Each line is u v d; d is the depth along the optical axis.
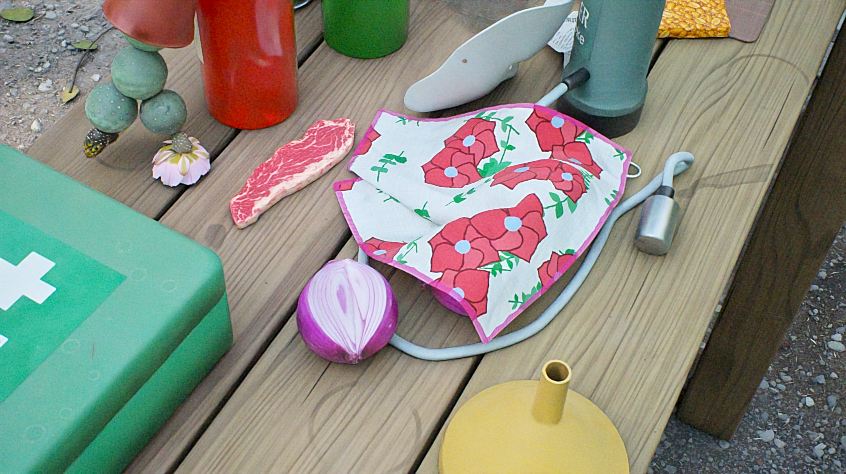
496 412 0.704
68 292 0.691
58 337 0.669
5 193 0.744
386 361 0.779
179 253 0.716
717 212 0.886
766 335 1.463
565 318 0.810
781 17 1.056
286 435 0.737
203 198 0.873
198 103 0.944
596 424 0.712
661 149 0.931
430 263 0.775
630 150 0.929
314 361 0.776
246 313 0.801
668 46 1.021
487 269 0.759
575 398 0.729
